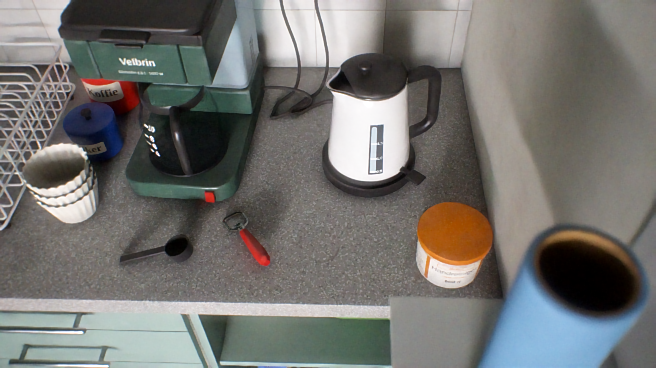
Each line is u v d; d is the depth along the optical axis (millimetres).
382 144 998
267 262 957
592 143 601
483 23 1105
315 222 1037
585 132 619
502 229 949
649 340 473
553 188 714
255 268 975
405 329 555
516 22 884
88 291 951
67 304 952
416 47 1282
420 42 1271
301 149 1158
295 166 1128
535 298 340
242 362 1275
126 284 958
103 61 851
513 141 891
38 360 1140
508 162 918
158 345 1150
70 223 1044
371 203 1063
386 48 1286
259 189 1090
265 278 961
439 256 878
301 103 1240
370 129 973
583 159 623
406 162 1080
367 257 985
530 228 802
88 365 1132
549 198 728
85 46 834
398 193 1078
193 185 1037
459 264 876
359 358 1275
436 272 916
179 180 1044
